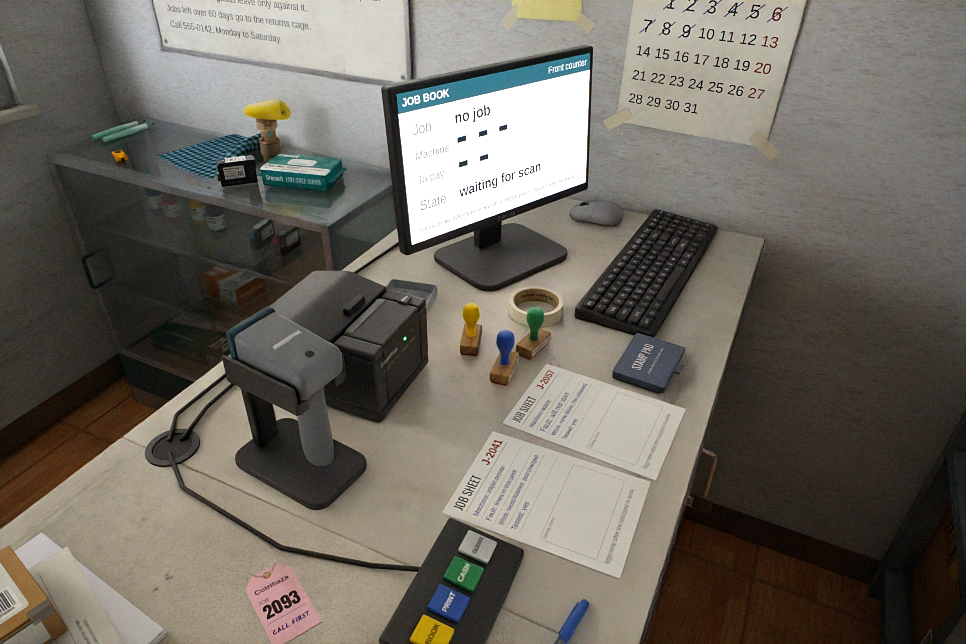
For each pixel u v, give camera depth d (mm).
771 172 1341
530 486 820
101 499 798
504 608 690
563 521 778
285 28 1667
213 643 655
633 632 669
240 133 1922
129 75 2001
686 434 900
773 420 1626
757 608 1680
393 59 1579
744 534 1838
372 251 1302
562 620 679
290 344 726
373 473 836
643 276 1204
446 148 1087
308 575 717
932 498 1494
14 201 1902
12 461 2052
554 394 961
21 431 2092
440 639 636
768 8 1199
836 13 1163
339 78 1668
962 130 1168
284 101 1793
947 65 1131
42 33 1854
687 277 1212
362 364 855
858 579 1744
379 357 859
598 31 1351
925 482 1515
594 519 781
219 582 709
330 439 786
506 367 980
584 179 1332
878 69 1177
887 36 1147
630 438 890
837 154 1273
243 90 1836
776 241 1406
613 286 1161
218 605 688
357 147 1763
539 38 1410
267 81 1784
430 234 1132
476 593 684
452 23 1477
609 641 661
